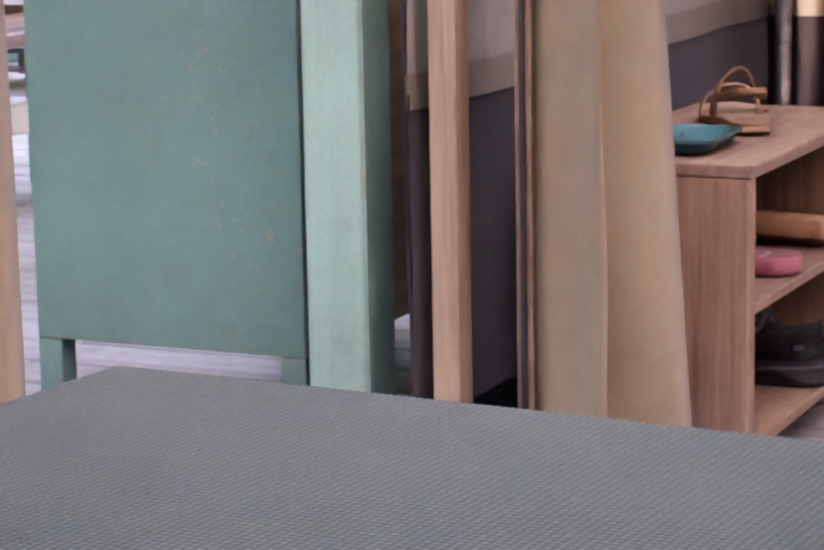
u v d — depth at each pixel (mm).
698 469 454
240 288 3427
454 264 3114
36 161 3531
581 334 3051
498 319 3389
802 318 3880
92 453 473
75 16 3462
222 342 3454
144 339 3507
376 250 3247
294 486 447
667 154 3083
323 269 3248
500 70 3316
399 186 3648
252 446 476
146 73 3430
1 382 1842
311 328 3271
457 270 3115
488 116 3297
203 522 425
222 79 3381
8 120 1819
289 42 3328
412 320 3154
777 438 475
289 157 3359
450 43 3064
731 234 3241
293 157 3356
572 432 483
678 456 463
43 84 3504
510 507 431
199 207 3432
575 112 3011
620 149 3077
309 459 466
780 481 445
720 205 3240
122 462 466
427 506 433
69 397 520
